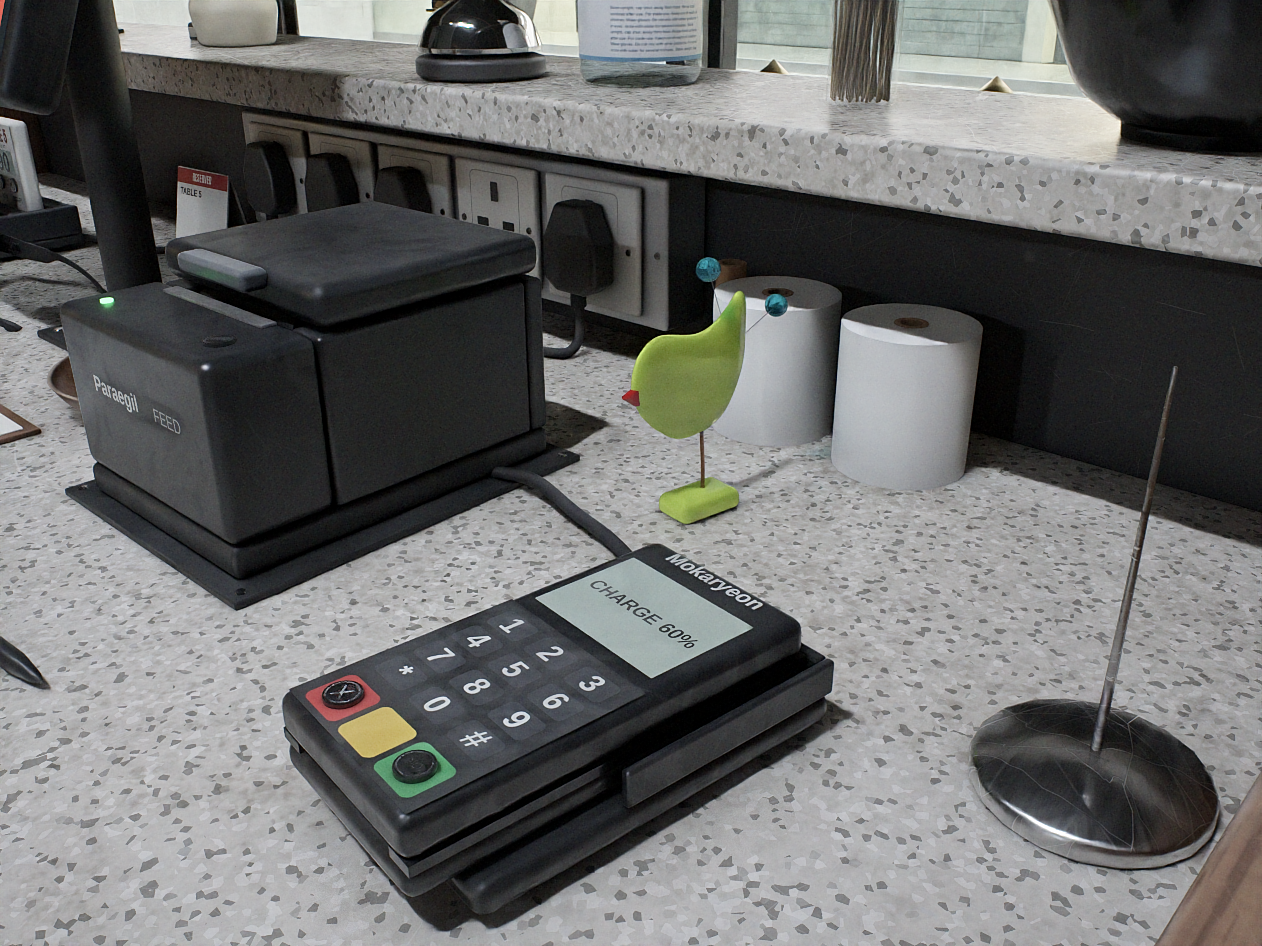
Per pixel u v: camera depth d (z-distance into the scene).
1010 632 0.471
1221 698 0.428
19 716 0.422
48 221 1.046
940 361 0.564
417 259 0.533
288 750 0.404
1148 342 0.582
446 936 0.328
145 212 0.793
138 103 1.231
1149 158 0.458
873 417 0.584
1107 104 0.488
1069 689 0.434
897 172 0.504
